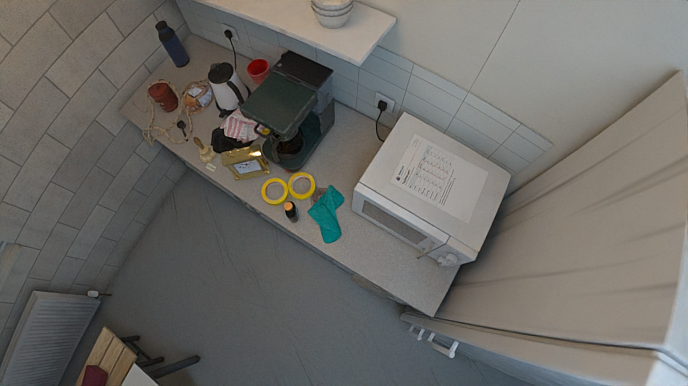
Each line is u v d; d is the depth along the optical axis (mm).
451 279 1196
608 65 562
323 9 739
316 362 1897
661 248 341
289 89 1035
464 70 874
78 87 1131
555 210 773
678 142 378
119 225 1857
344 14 758
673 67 440
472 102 962
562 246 648
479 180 1035
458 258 1027
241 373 1856
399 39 913
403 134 1085
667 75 465
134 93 1458
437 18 765
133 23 1220
